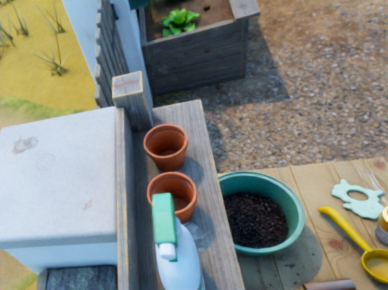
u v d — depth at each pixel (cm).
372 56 214.7
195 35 214.3
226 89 237.9
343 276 84.9
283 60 235.5
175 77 241.6
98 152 88.1
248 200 99.4
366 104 198.2
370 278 83.3
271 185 94.1
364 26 229.6
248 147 206.0
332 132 194.9
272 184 93.6
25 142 100.5
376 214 89.4
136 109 79.1
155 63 233.2
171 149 78.4
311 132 198.9
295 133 201.7
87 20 195.9
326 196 96.1
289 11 260.3
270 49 245.1
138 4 191.4
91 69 223.8
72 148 92.3
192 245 49.8
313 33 240.2
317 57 227.7
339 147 188.8
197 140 78.2
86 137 92.8
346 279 82.6
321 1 255.1
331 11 246.3
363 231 88.9
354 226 90.1
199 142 77.7
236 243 94.7
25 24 377.8
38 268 105.6
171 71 237.7
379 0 237.9
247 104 224.2
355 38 226.5
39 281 101.1
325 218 93.1
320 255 88.7
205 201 69.1
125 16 192.1
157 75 241.4
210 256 62.8
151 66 235.5
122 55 200.5
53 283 99.4
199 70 235.9
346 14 240.3
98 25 149.6
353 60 217.5
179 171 75.1
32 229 81.3
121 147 71.1
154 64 234.0
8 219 85.7
